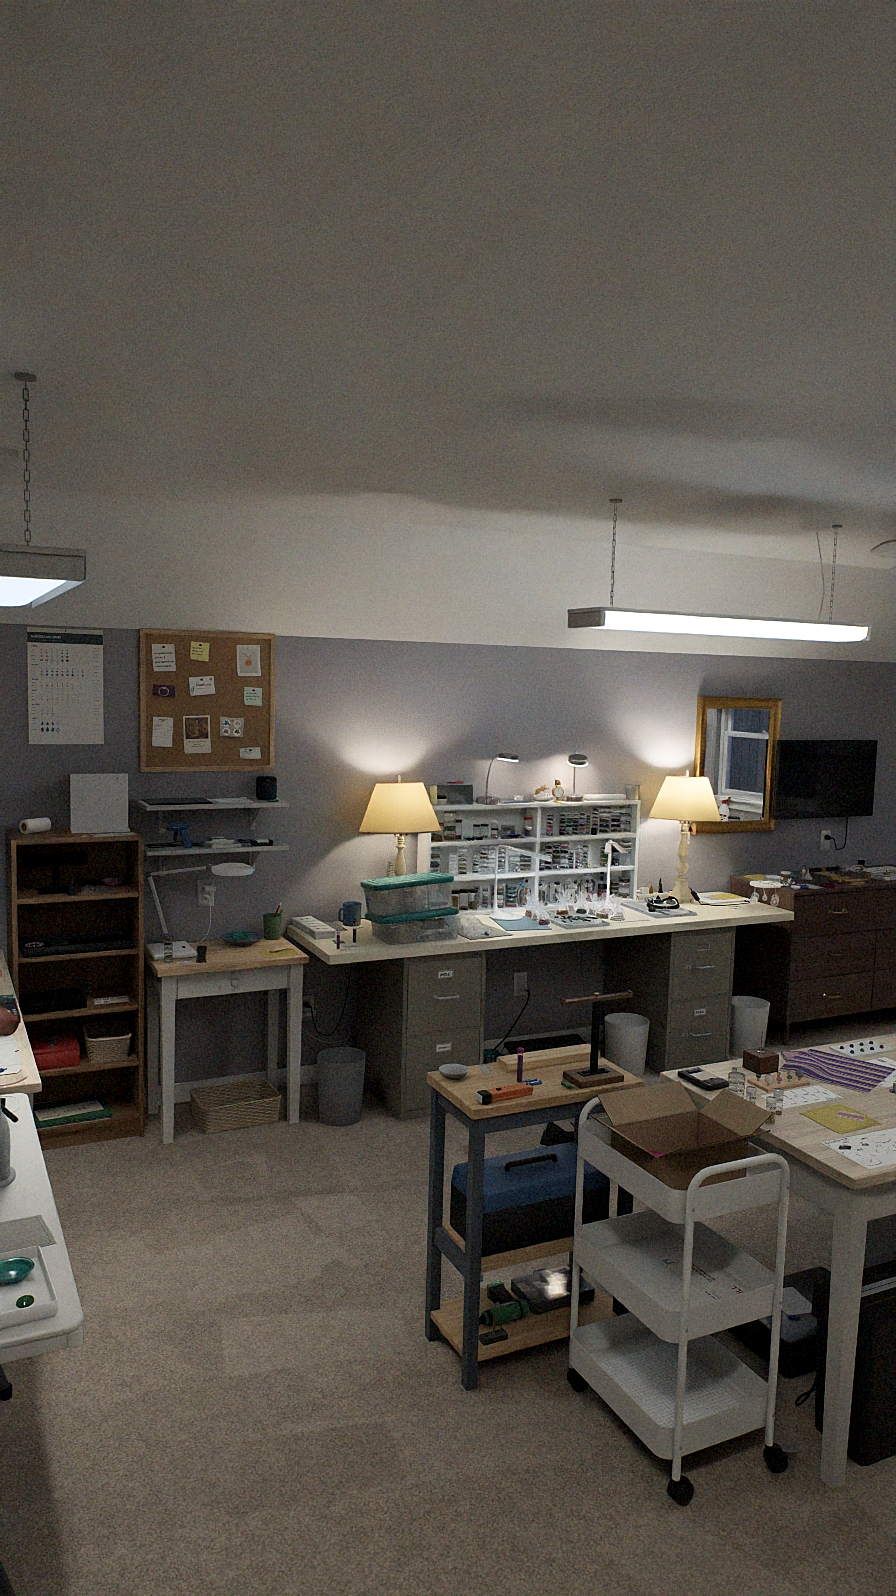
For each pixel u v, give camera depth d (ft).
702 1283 8.631
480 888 16.822
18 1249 6.465
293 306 5.959
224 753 14.851
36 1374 9.215
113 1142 13.783
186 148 4.195
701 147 4.077
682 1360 7.806
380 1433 8.610
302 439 9.312
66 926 14.123
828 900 18.042
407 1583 7.191
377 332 6.369
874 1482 8.225
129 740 14.310
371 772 15.877
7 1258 6.432
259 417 8.557
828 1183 8.156
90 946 13.470
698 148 4.085
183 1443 8.438
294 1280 10.753
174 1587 7.109
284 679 15.149
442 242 5.030
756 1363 9.634
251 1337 9.810
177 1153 13.518
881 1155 8.176
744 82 3.631
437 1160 9.644
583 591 16.182
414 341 6.520
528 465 10.166
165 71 3.661
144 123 4.012
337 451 9.770
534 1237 9.411
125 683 14.210
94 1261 10.999
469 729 16.510
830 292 5.529
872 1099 9.297
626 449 9.357
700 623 12.203
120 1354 9.515
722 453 9.411
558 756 17.262
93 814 13.842
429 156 4.206
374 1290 10.616
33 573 7.338
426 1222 11.972
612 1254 9.047
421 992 14.597
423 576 14.972
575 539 15.275
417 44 3.465
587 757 17.506
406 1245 11.475
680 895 17.727
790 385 7.244
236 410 8.350
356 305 5.916
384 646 15.755
